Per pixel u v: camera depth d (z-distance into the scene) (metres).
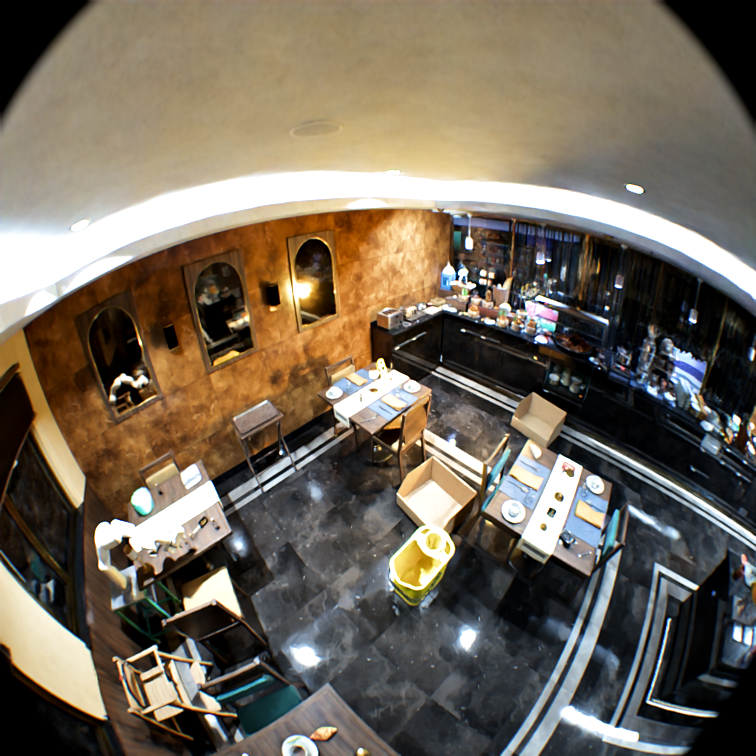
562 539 1.459
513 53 0.247
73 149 0.186
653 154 0.352
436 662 1.526
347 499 2.853
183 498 1.884
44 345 1.148
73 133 0.146
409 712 1.228
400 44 0.281
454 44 0.263
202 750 0.729
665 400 2.270
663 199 0.669
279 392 3.289
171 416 2.365
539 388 3.715
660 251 1.246
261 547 2.369
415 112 0.628
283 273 2.833
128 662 0.743
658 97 0.133
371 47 0.290
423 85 0.445
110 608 1.085
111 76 0.106
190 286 2.144
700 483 1.824
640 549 1.773
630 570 1.653
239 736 0.945
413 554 2.120
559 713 0.928
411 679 1.438
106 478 1.886
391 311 3.929
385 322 3.810
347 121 0.695
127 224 1.045
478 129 0.725
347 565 2.254
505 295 4.134
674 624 0.944
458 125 0.714
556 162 0.905
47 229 0.393
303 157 1.116
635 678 0.813
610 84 0.199
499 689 1.256
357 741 0.718
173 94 0.260
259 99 0.427
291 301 3.022
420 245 4.241
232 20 0.145
